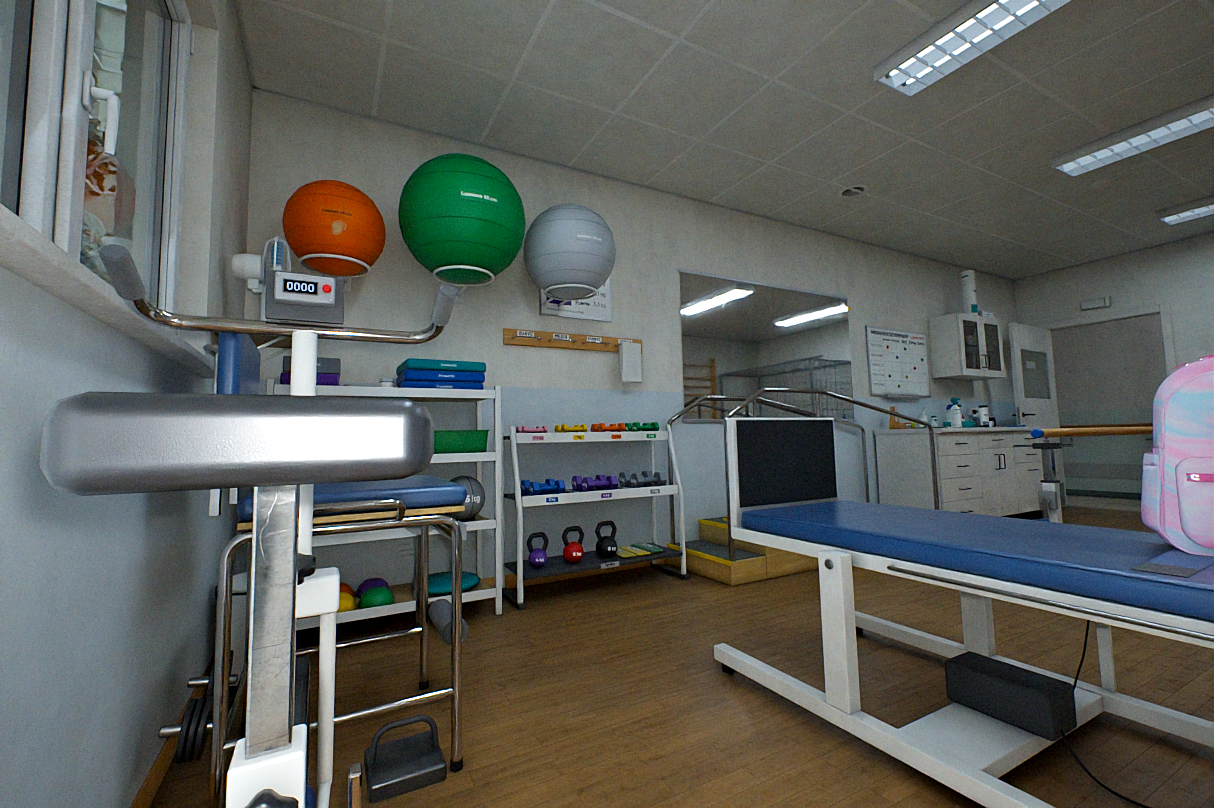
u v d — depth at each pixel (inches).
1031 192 157.17
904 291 204.55
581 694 69.31
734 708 64.88
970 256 213.41
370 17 87.44
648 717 63.22
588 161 134.16
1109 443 255.31
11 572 27.05
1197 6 88.94
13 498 27.08
